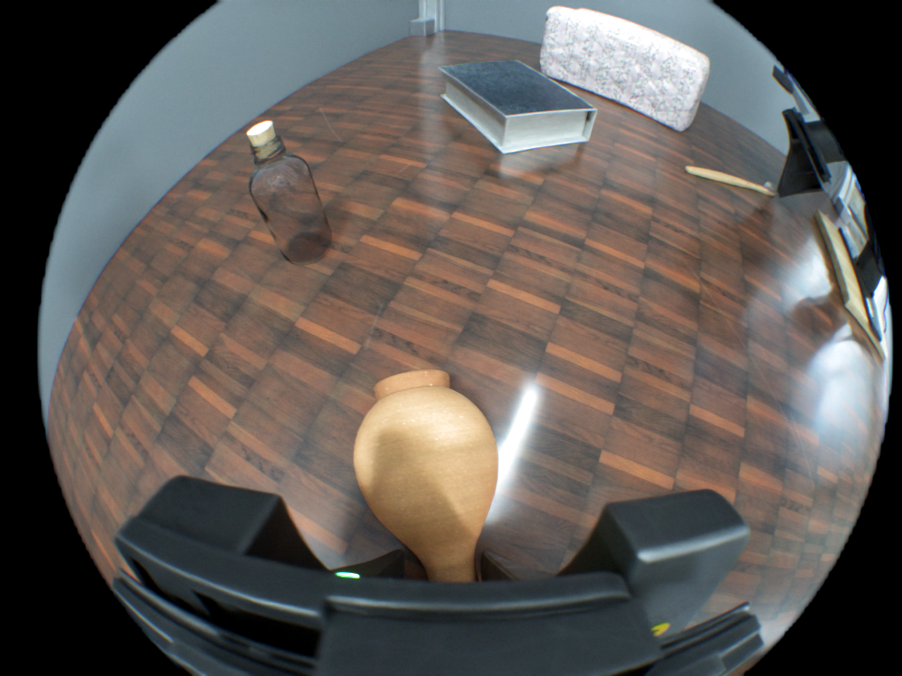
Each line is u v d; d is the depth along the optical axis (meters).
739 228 0.272
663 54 0.277
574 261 0.235
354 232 0.242
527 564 0.150
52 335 0.162
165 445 0.165
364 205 0.256
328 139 0.307
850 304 0.231
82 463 0.145
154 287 0.220
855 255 0.263
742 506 0.158
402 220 0.248
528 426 0.182
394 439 0.119
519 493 0.166
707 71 0.278
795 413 0.185
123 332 0.200
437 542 0.117
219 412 0.178
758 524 0.152
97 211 0.192
